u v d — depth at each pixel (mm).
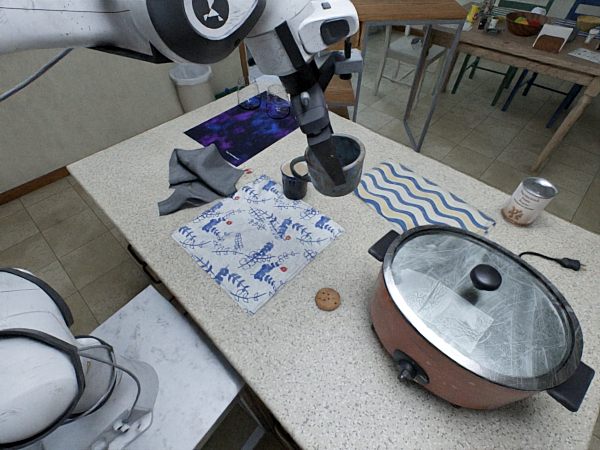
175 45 273
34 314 414
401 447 511
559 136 2099
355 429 527
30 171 2171
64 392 374
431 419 536
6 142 1996
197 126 1136
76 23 306
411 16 1756
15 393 343
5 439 347
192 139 1084
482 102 3021
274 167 982
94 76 2147
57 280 1757
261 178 946
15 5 272
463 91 3169
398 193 896
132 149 1047
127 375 594
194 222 830
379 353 607
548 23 2073
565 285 703
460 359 429
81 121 2232
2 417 336
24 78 1899
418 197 884
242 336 630
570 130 2694
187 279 718
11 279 439
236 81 3004
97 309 1641
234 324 647
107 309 1640
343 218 838
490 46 2066
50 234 1975
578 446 512
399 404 550
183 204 877
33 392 350
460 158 2456
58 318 440
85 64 2077
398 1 1890
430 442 515
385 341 576
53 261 1841
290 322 649
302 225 822
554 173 2329
